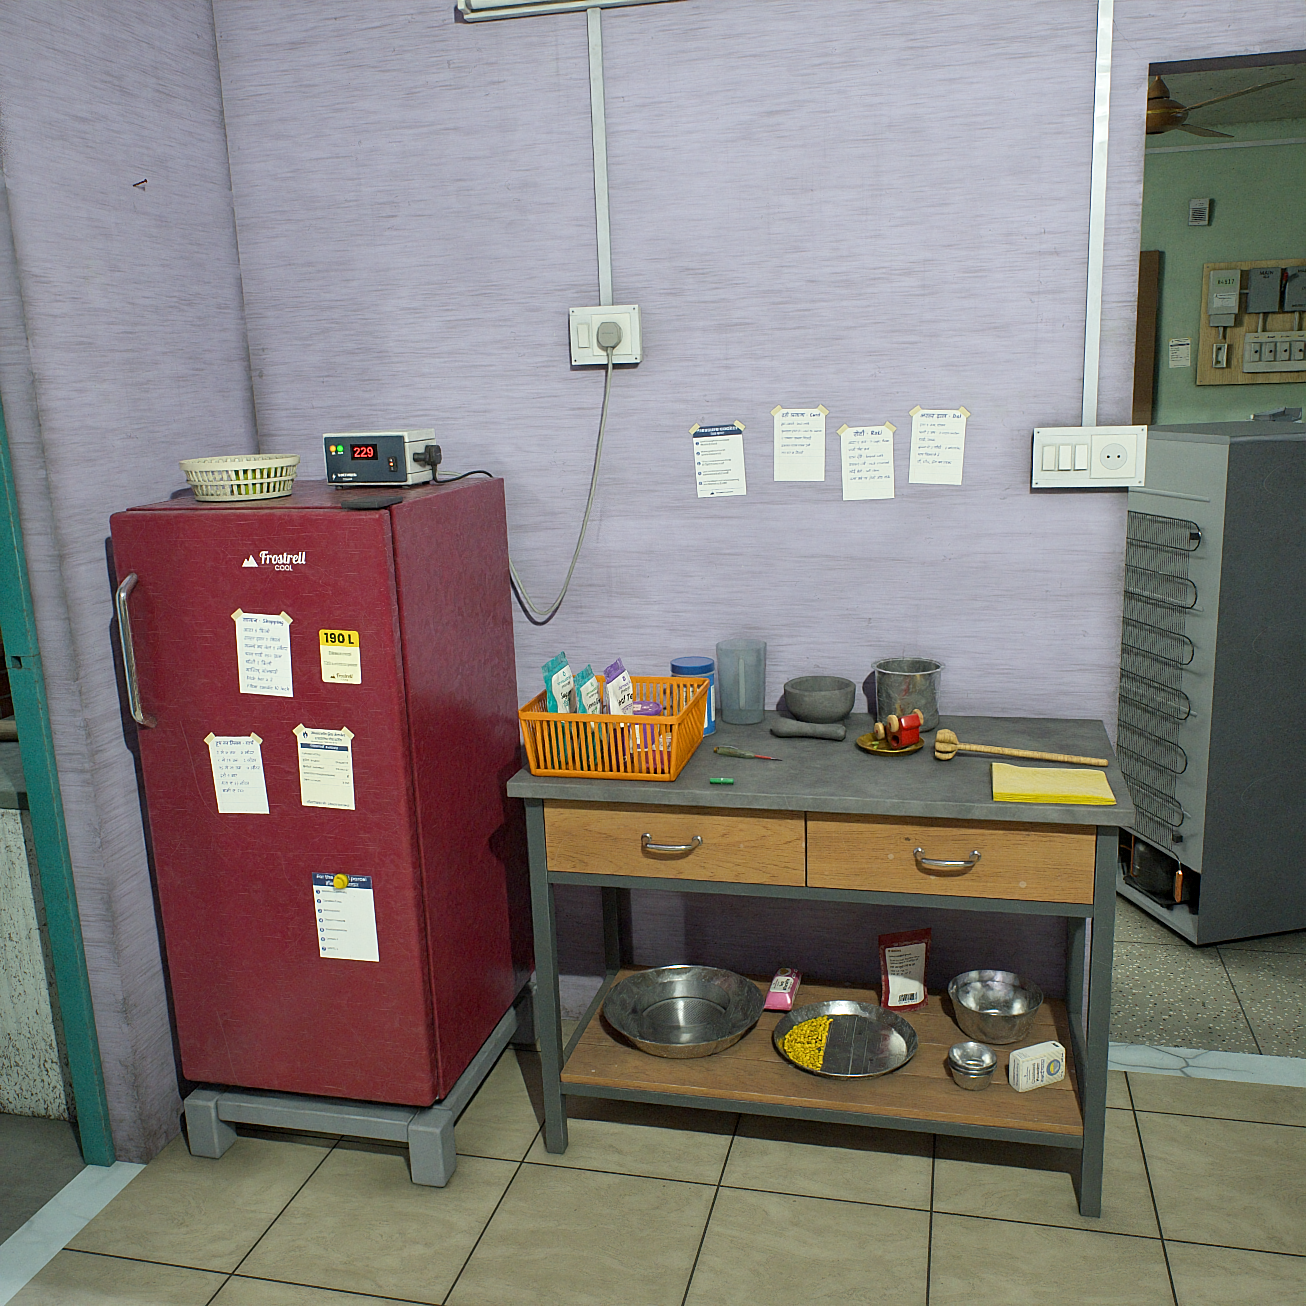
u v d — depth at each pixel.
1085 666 2.554
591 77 2.509
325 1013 2.378
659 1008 2.683
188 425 2.614
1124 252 2.365
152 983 2.531
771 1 2.412
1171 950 3.268
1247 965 3.174
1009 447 2.493
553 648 2.821
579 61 2.520
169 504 2.334
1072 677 2.565
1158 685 3.287
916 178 2.422
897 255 2.462
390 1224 2.319
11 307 2.157
